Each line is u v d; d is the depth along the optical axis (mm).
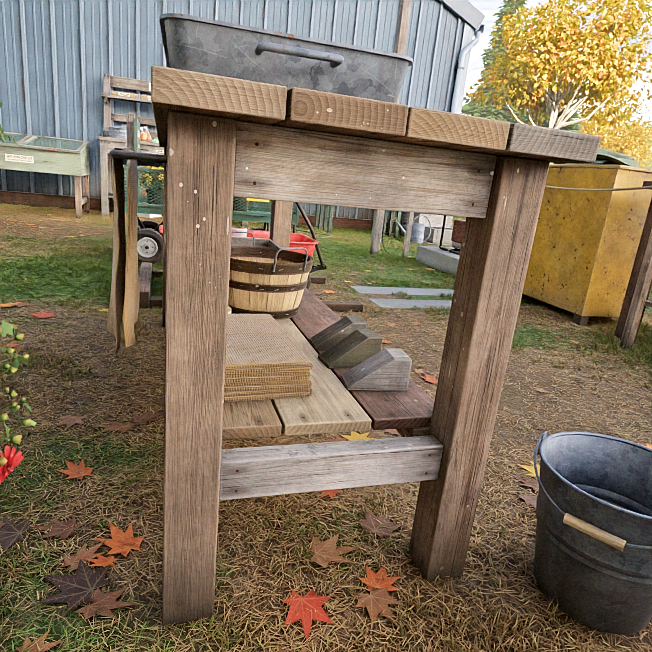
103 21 5963
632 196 2926
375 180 711
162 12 6110
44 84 5972
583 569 858
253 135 646
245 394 926
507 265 795
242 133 641
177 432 713
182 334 674
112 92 5959
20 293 2523
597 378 2161
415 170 724
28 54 5844
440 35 7174
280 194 678
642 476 1001
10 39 5755
